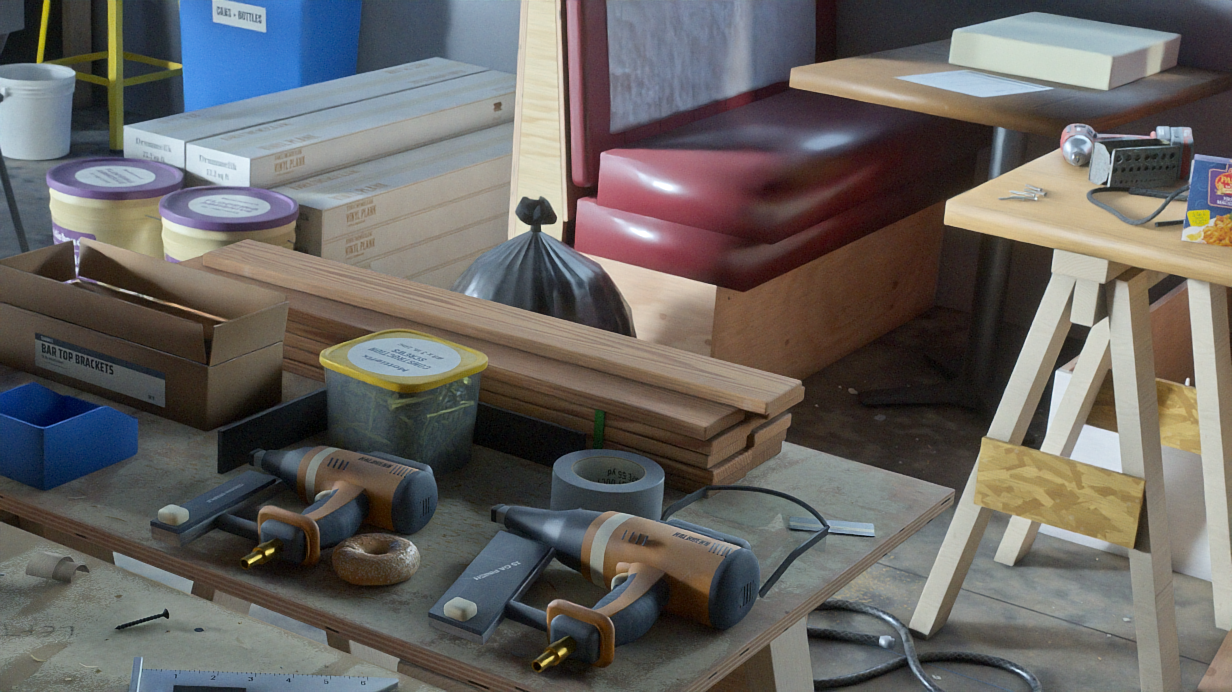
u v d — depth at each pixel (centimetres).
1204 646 379.8
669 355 245.4
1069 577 403.7
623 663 195.2
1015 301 547.9
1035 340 349.3
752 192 439.0
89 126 675.1
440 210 517.1
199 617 156.1
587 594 208.3
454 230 524.3
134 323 241.8
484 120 561.3
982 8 533.3
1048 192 355.0
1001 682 361.4
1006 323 549.1
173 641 152.4
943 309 556.6
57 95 629.1
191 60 633.5
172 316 237.7
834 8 549.7
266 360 246.8
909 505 235.0
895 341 529.1
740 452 237.2
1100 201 351.7
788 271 462.4
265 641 153.3
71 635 152.1
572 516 210.6
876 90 430.3
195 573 208.6
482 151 537.4
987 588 396.5
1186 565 408.3
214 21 624.2
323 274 265.0
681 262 452.4
